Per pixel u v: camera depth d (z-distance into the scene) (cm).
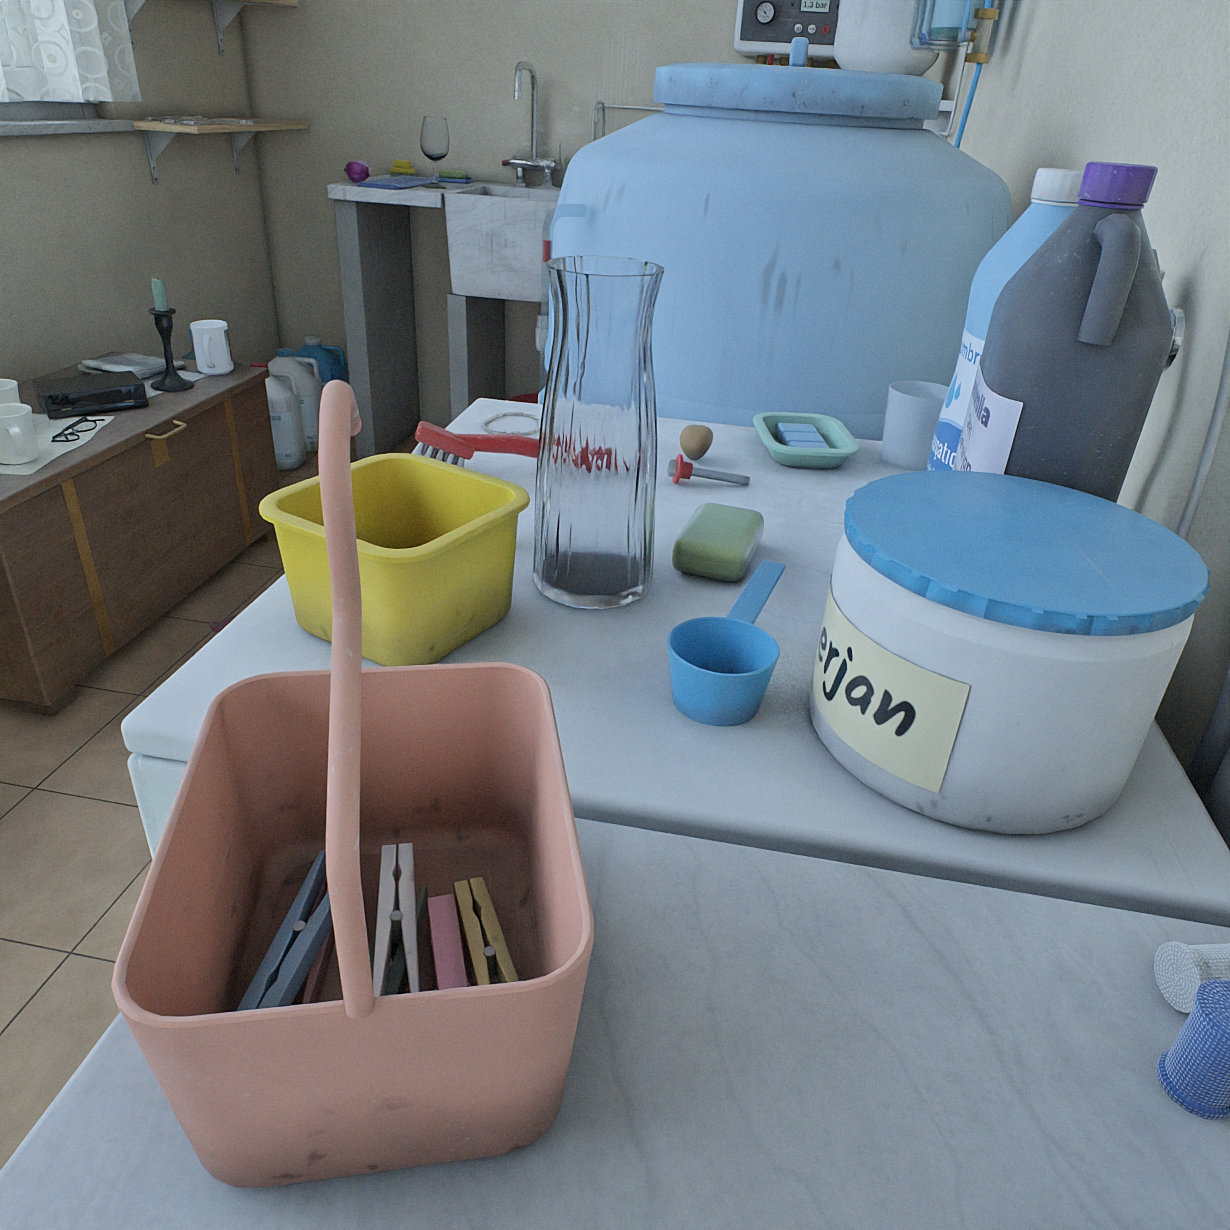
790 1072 30.3
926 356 101.9
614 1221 26.0
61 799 161.8
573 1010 24.7
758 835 42.1
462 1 276.4
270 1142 24.6
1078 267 46.9
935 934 35.7
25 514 166.2
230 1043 21.9
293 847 36.8
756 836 42.2
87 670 187.9
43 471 170.8
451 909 33.1
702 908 36.2
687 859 38.5
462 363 286.9
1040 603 36.6
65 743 175.1
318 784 36.1
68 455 178.3
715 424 93.2
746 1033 31.5
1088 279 46.6
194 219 280.4
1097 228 46.5
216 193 289.4
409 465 58.2
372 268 286.2
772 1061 30.6
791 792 44.1
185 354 285.0
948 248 97.4
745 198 93.6
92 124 230.4
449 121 293.0
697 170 95.6
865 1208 26.7
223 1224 25.4
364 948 20.9
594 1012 31.9
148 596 204.1
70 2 226.5
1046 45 124.2
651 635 56.2
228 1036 21.7
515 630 55.9
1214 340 65.6
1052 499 46.7
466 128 293.0
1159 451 72.0
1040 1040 31.9
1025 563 39.8
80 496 179.2
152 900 24.7
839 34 200.4
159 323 210.5
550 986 22.9
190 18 266.2
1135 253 43.6
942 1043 31.5
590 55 277.1
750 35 241.5
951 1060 31.0
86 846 152.5
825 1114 29.1
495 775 37.3
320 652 52.6
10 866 147.8
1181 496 67.3
